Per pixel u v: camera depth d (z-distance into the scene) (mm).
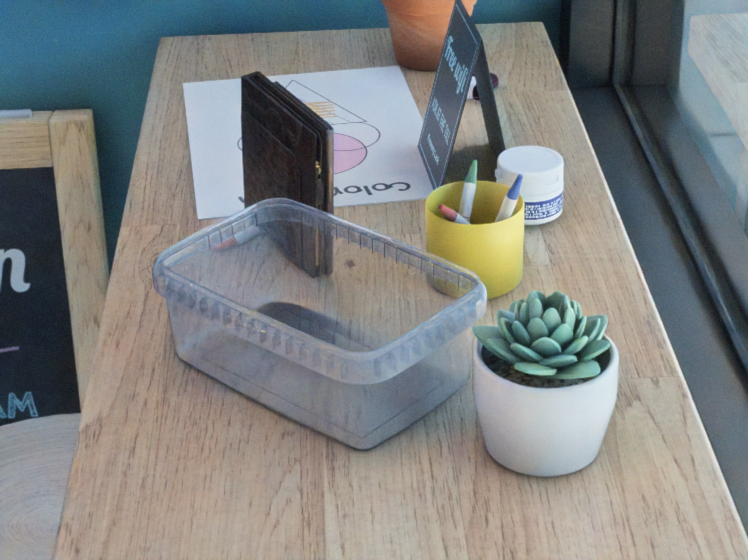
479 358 869
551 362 843
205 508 863
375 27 1553
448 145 1170
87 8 1529
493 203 1083
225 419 938
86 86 1571
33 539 1255
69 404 1662
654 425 921
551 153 1144
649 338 1005
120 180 1626
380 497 868
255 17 1542
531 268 1089
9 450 1357
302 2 1537
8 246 1594
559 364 845
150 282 1085
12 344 1634
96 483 886
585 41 1508
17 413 1664
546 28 1563
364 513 856
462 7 1182
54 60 1555
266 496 871
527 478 880
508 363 889
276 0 1534
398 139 1280
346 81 1390
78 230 1585
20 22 1533
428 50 1393
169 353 1004
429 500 864
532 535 836
